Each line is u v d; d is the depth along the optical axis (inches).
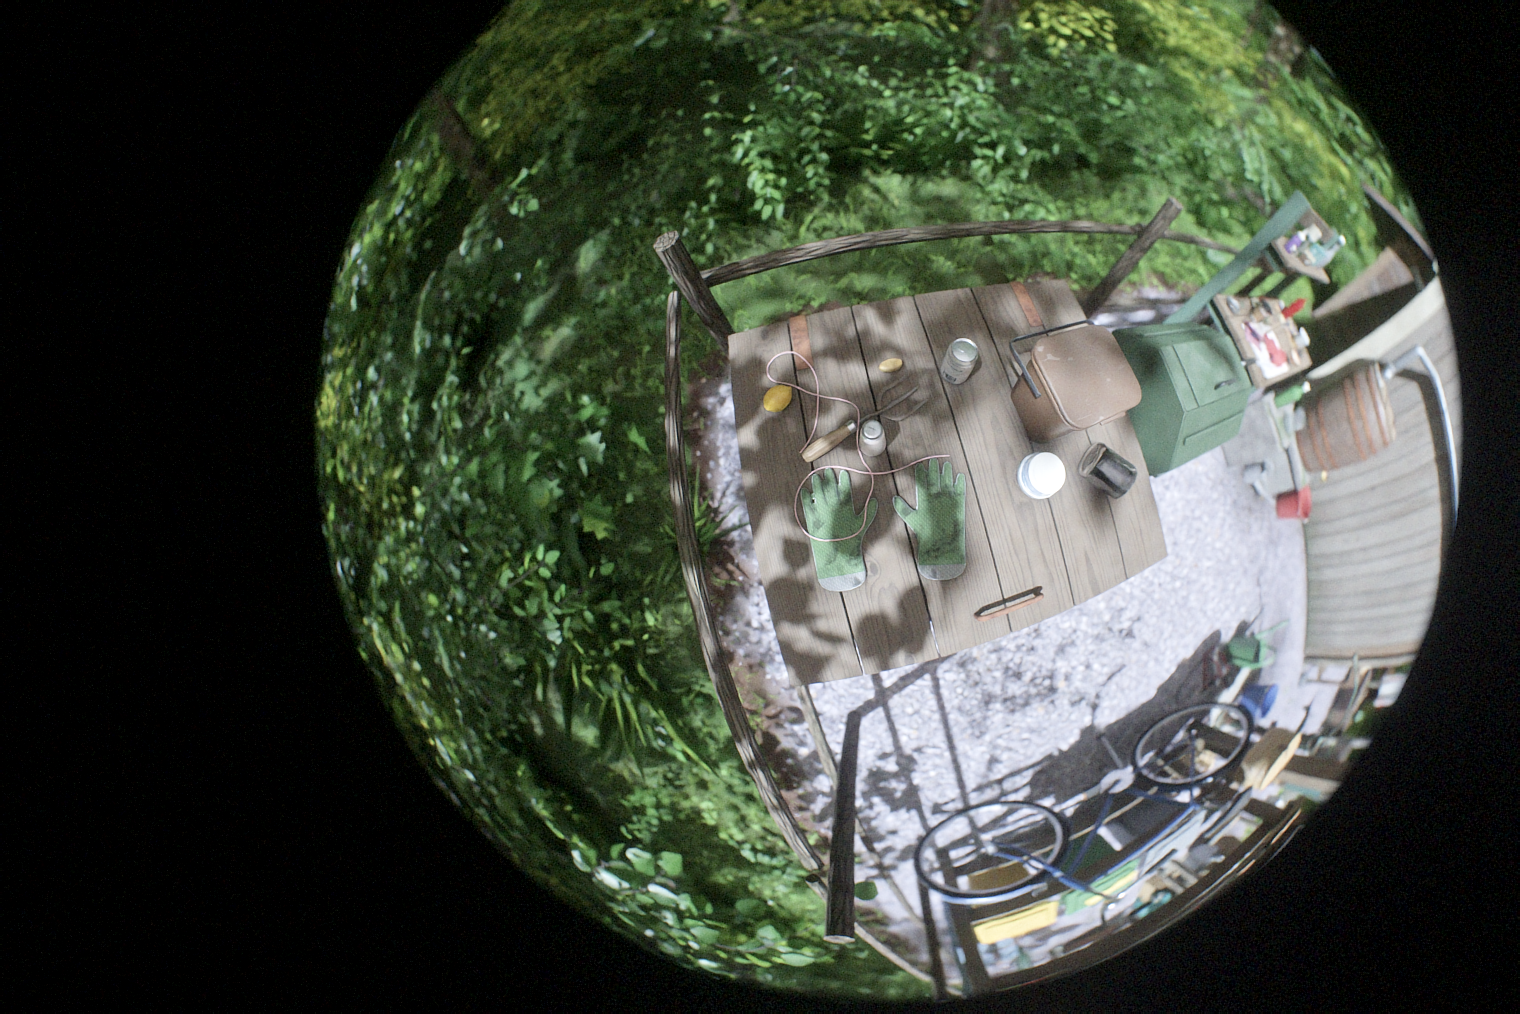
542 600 24.78
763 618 52.95
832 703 48.78
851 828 19.90
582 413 47.02
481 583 21.24
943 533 27.70
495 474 28.12
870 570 27.27
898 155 73.93
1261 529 58.39
